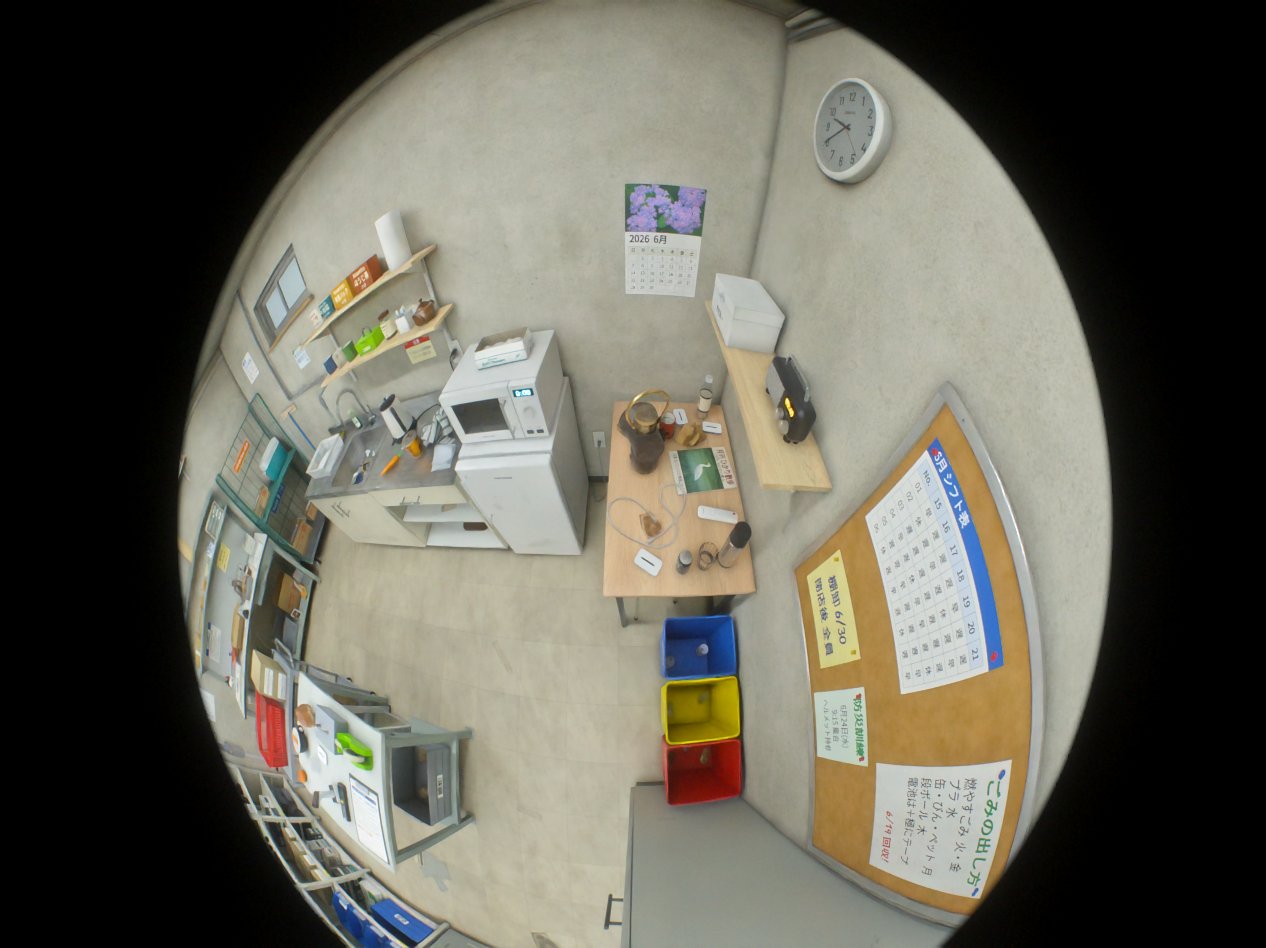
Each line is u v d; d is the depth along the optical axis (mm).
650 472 1227
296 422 976
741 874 406
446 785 937
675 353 1246
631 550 1076
